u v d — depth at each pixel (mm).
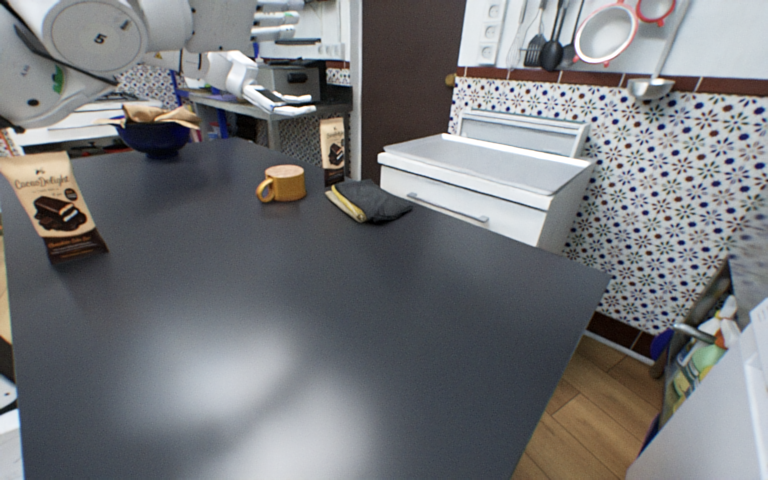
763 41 883
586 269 564
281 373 358
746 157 973
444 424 314
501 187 898
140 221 666
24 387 333
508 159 1153
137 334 400
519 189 884
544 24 1196
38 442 287
